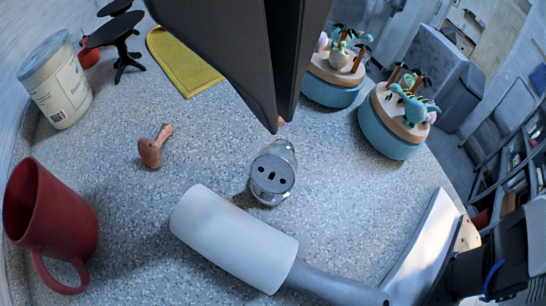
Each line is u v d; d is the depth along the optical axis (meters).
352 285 0.137
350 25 1.920
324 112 0.291
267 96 0.065
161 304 0.134
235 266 0.131
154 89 0.277
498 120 1.163
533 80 0.542
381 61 2.062
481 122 1.319
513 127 0.949
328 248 0.186
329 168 0.239
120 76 0.280
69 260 0.110
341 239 0.192
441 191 0.220
